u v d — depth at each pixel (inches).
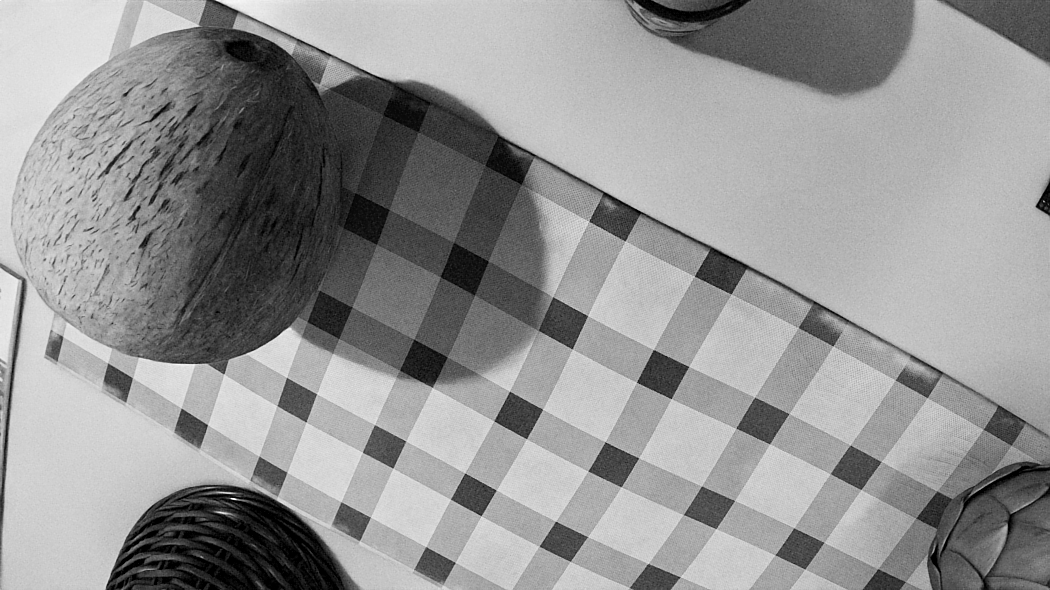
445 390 10.35
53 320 11.32
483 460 10.56
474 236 9.63
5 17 10.09
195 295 6.49
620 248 9.35
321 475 11.11
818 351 9.26
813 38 8.30
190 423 11.32
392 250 9.90
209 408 11.16
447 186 9.51
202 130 6.18
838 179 8.71
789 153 8.73
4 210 11.07
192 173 6.12
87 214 5.86
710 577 10.47
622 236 9.31
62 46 10.05
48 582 13.53
